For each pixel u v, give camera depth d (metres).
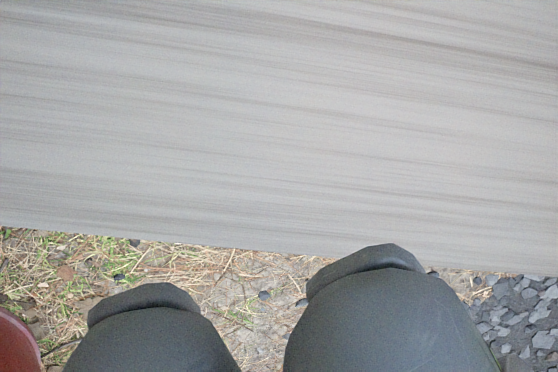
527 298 1.501
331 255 0.263
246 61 0.227
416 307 0.085
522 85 0.245
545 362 1.594
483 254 0.274
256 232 0.254
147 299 0.099
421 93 0.240
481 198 0.262
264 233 0.255
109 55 0.219
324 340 0.085
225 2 0.217
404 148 0.249
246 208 0.250
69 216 0.241
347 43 0.229
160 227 0.248
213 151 0.238
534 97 0.247
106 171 0.236
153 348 0.093
